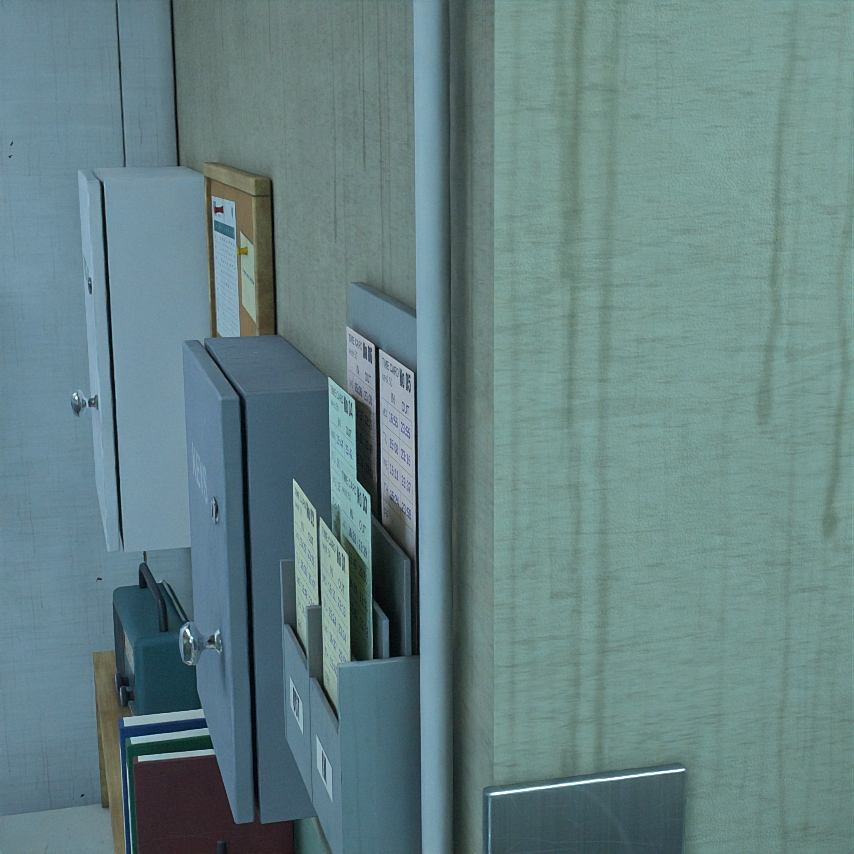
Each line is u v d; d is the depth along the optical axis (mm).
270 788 1155
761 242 751
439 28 741
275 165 1349
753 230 748
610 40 709
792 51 734
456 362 794
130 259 1792
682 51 720
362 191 997
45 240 2207
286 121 1276
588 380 742
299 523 990
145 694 1948
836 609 806
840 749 825
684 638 786
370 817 855
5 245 2194
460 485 802
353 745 844
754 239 749
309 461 1109
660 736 794
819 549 796
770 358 765
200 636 1158
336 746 857
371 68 948
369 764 849
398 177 896
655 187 730
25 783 2369
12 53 2143
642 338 745
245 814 1155
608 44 710
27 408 2250
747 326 758
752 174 742
